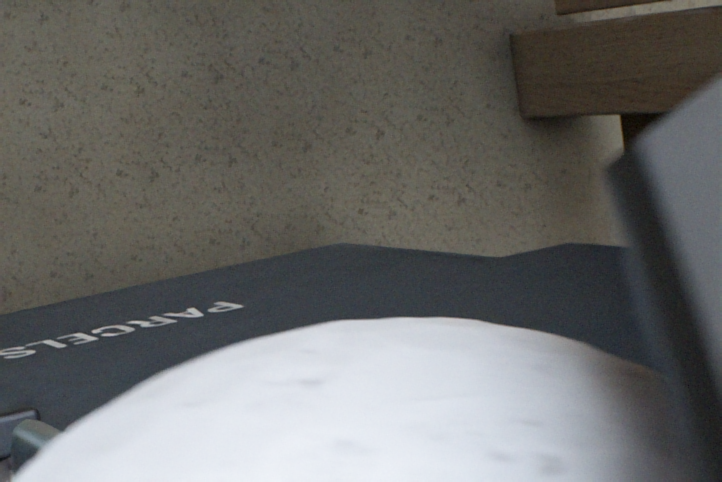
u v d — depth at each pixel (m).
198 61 1.416
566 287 0.933
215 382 0.057
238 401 0.055
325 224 1.475
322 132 1.462
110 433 0.058
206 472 0.052
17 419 0.671
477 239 1.527
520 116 1.525
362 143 1.476
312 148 1.461
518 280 0.986
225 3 1.417
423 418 0.051
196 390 0.057
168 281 1.393
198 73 1.418
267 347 0.060
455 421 0.051
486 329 0.059
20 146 1.376
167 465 0.053
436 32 1.486
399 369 0.054
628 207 0.051
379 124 1.479
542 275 0.989
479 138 1.514
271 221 1.458
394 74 1.478
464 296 0.961
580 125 1.547
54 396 0.872
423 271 1.201
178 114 1.417
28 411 0.673
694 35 1.256
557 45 1.439
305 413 0.053
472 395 0.052
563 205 1.553
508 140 1.524
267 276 1.317
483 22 1.500
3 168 1.374
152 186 1.418
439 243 1.515
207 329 1.002
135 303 1.294
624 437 0.051
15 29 1.361
